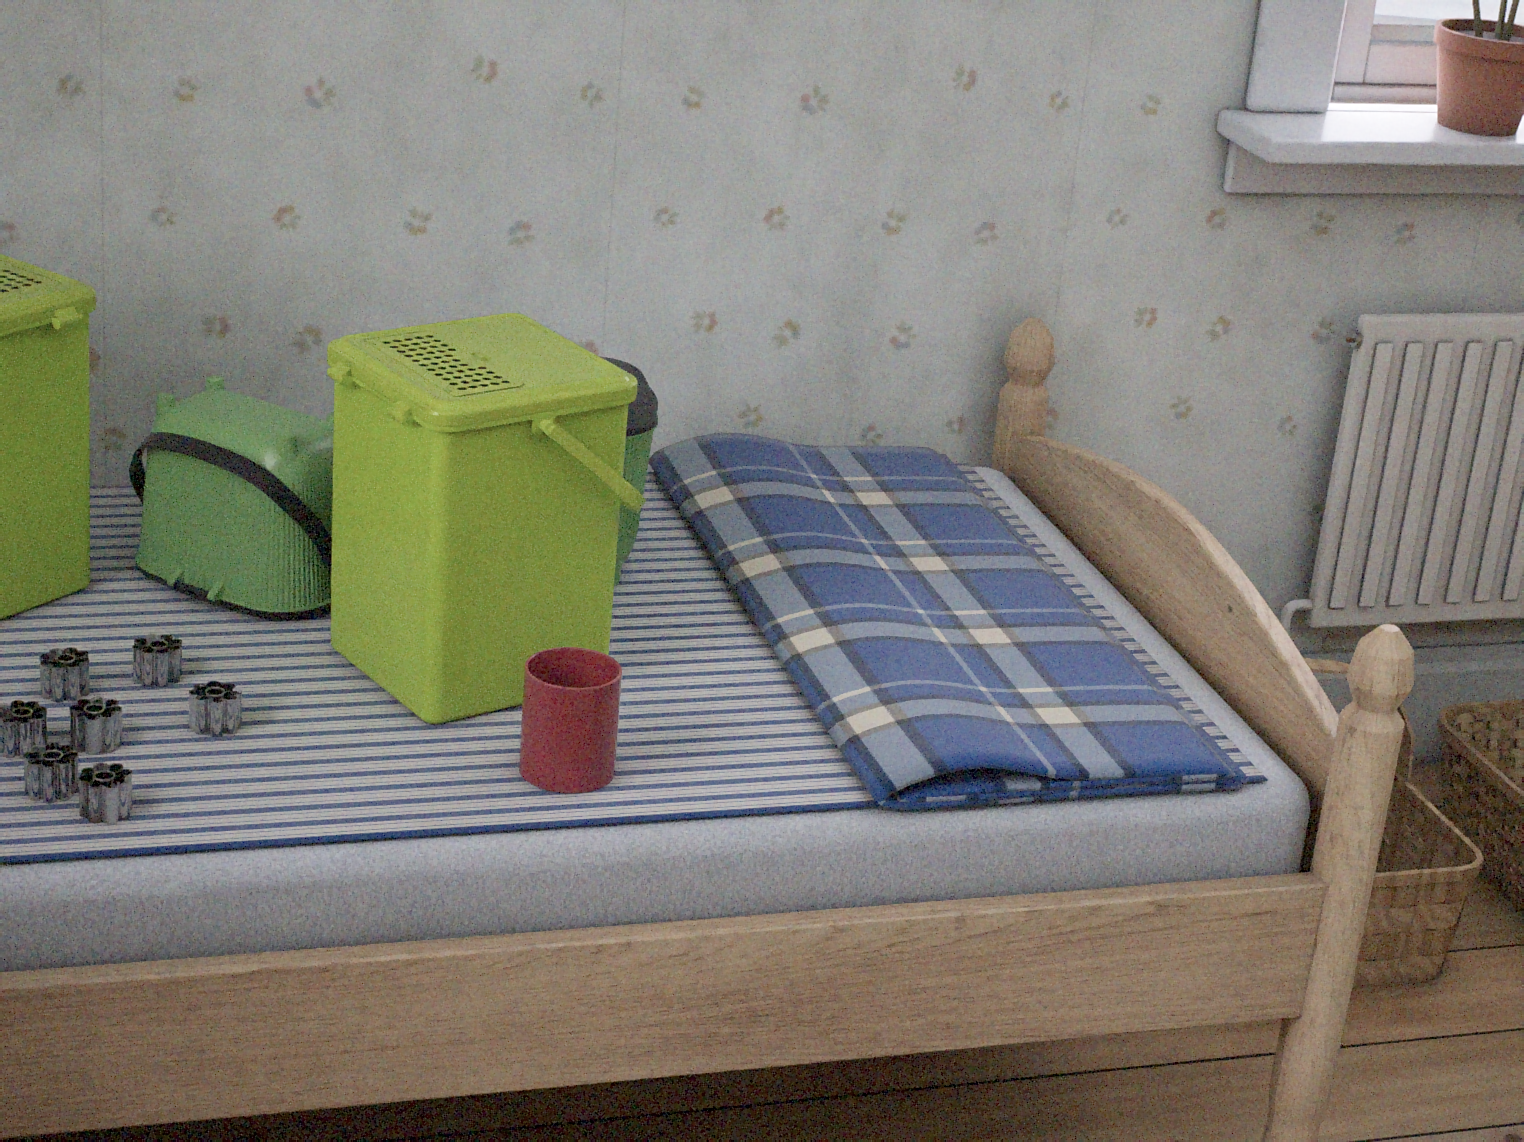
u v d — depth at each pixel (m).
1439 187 3.142
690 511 2.792
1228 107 3.041
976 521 2.828
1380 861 3.134
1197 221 3.089
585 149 2.848
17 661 2.377
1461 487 3.269
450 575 2.274
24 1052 2.076
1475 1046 2.862
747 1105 2.651
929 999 2.302
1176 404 3.179
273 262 2.802
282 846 2.126
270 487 2.439
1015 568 2.719
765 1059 2.279
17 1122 2.100
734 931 2.218
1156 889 2.339
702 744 2.341
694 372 2.987
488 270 2.872
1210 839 2.356
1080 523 2.889
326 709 2.342
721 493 2.806
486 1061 2.200
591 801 2.228
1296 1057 2.445
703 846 2.215
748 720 2.392
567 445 2.271
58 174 2.703
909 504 2.850
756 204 2.928
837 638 2.499
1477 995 2.958
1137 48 2.980
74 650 2.338
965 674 2.462
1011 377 3.038
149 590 2.537
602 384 2.295
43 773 2.138
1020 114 2.973
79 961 2.092
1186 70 3.008
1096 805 2.319
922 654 2.481
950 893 2.301
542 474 2.293
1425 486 3.246
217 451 2.451
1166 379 3.161
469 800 2.212
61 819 2.127
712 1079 2.686
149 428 2.837
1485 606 3.352
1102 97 2.992
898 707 2.365
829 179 2.940
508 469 2.269
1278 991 2.409
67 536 2.480
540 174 2.845
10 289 2.385
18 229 2.714
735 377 3.004
